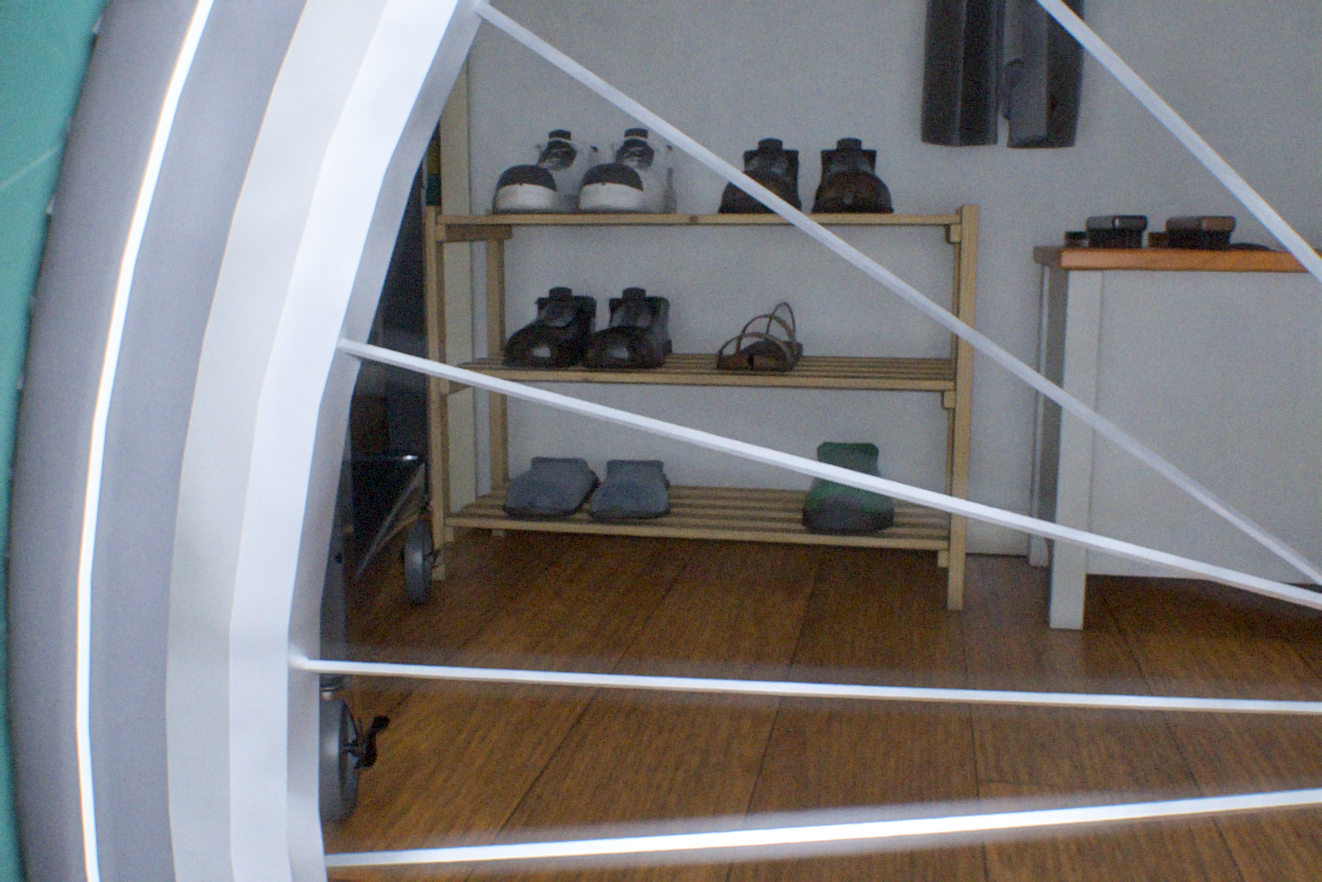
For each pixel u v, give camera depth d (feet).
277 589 0.679
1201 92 5.679
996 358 0.644
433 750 3.857
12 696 0.703
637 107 0.638
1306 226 5.681
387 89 0.616
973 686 4.394
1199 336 4.750
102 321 0.631
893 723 4.067
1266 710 0.663
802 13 5.980
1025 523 0.574
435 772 3.699
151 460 0.653
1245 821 3.355
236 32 0.599
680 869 3.134
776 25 6.014
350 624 3.196
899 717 4.117
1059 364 5.217
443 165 6.421
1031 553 5.948
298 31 0.609
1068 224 5.894
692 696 4.311
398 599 5.441
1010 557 6.129
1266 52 5.595
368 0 0.599
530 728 4.032
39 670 0.676
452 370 0.649
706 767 3.738
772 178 5.170
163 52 0.599
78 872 0.691
